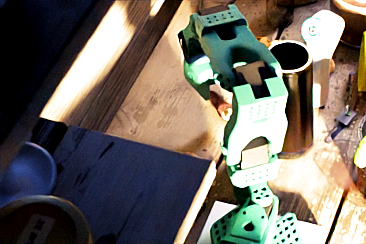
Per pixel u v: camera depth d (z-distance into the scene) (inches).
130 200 29.34
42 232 23.92
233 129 37.41
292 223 42.66
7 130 16.67
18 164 30.63
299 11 54.21
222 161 47.07
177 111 49.60
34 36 18.27
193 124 48.89
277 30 53.27
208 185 30.06
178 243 28.38
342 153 46.76
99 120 51.30
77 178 30.11
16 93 17.24
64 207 24.26
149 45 55.85
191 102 49.96
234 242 39.49
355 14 49.73
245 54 38.39
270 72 36.64
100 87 50.36
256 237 39.51
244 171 40.48
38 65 17.70
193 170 29.96
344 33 51.25
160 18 56.54
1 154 16.58
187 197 29.24
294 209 44.67
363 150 41.16
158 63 52.18
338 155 46.70
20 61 17.82
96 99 50.31
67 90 46.57
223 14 40.20
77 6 18.78
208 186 30.09
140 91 50.82
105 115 51.94
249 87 35.93
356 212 44.24
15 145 17.01
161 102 50.14
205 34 39.58
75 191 29.76
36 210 24.43
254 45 38.09
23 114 17.03
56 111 45.94
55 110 45.81
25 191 29.84
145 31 54.71
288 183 45.76
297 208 44.70
